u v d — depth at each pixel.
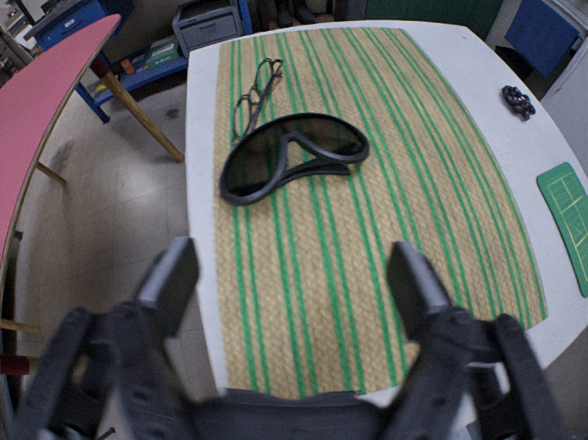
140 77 1.214
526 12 0.669
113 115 1.367
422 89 0.279
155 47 1.256
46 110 0.325
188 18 0.998
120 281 0.945
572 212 0.203
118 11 0.851
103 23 0.479
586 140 0.576
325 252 0.210
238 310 0.197
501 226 0.205
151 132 0.905
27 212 1.150
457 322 0.057
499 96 0.283
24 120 0.335
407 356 0.173
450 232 0.208
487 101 0.278
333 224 0.219
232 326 0.192
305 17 1.354
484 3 1.026
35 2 0.645
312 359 0.179
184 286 0.088
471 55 0.325
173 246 0.090
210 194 0.244
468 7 1.083
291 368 0.177
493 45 1.311
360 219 0.219
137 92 1.429
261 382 0.174
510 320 0.054
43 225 1.094
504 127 0.259
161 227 1.028
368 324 0.186
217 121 0.274
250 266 0.210
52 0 0.600
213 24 1.039
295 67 0.304
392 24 0.360
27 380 0.731
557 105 0.683
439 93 0.276
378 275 0.200
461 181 0.227
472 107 0.273
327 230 0.217
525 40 0.784
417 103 0.269
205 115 0.287
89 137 1.318
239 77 0.303
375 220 0.218
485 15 1.123
